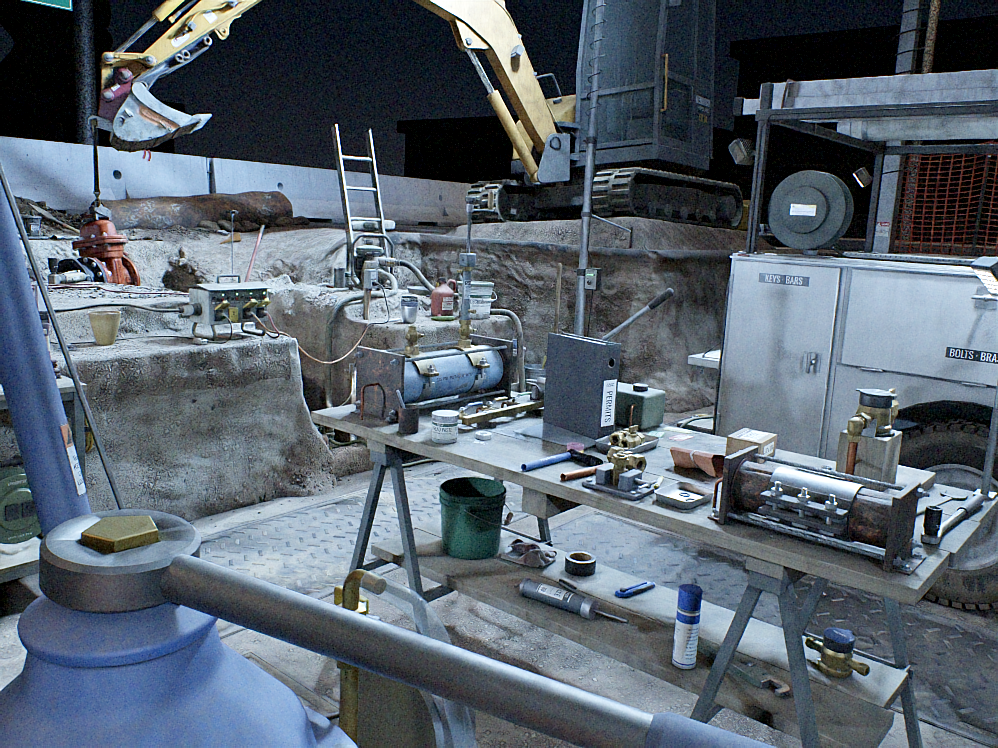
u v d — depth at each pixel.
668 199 8.315
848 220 3.986
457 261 8.610
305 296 5.944
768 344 4.015
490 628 3.274
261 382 4.492
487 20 7.993
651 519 2.131
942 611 3.617
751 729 2.697
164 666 0.436
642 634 2.563
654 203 8.074
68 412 3.359
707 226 8.806
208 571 0.432
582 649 3.149
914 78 3.735
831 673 2.367
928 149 5.213
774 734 2.676
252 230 9.993
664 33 7.967
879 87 3.831
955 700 2.916
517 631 3.260
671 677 2.361
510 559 3.049
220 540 3.985
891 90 3.800
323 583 3.574
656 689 2.901
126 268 6.964
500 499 3.060
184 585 0.430
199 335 4.480
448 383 3.097
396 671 0.388
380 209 8.439
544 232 8.041
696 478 2.423
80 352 3.906
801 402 3.941
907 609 3.607
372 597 3.483
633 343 7.362
